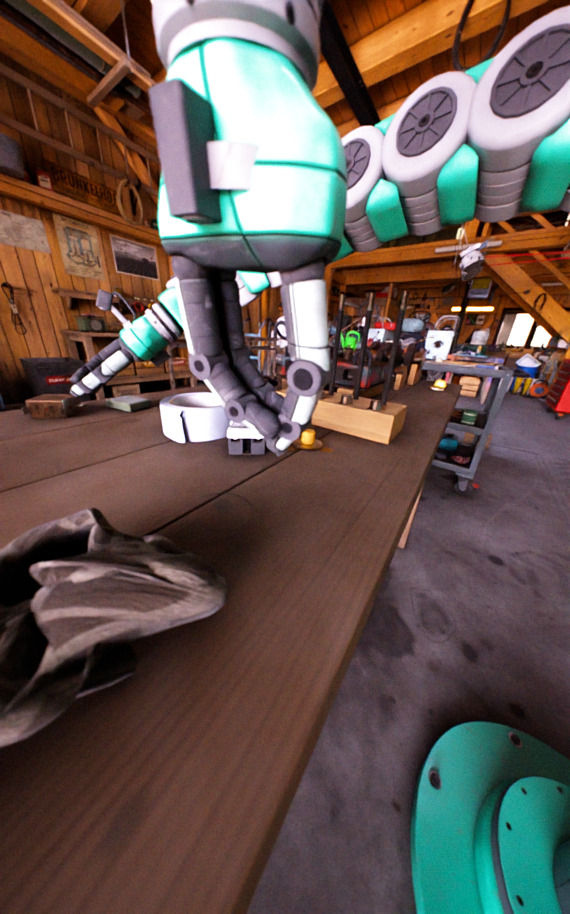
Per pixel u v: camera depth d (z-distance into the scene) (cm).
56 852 7.3
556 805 48.1
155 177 351.2
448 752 59.9
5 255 264.1
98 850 7.3
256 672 11.4
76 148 284.8
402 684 75.1
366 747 63.0
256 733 9.7
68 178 285.4
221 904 6.7
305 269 11.1
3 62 234.3
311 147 8.8
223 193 9.5
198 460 29.8
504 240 516.8
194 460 29.8
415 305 899.7
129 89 247.0
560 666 81.7
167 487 24.4
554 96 18.8
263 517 21.2
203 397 41.8
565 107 18.6
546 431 324.6
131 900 6.7
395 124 25.0
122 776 8.6
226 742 9.4
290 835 51.3
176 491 23.9
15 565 12.6
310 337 12.3
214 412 34.3
